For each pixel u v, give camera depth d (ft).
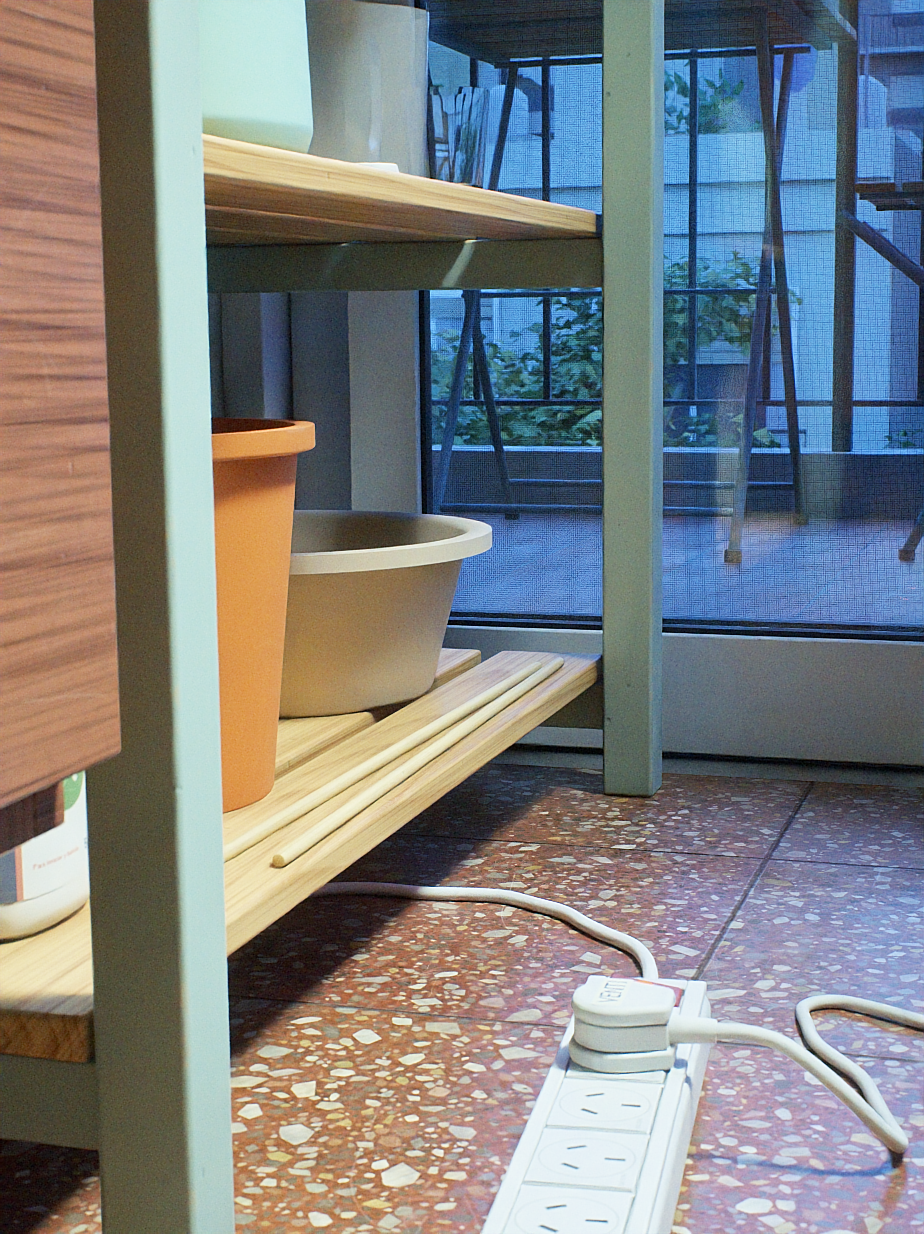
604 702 4.360
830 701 4.554
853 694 4.537
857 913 3.510
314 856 2.803
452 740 3.489
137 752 2.079
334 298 4.901
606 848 3.956
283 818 2.946
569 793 4.416
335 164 2.782
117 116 1.985
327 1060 2.844
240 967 3.256
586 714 4.409
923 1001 3.059
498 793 4.423
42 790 1.872
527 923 3.474
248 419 3.321
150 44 1.966
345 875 3.786
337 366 4.924
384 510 4.801
